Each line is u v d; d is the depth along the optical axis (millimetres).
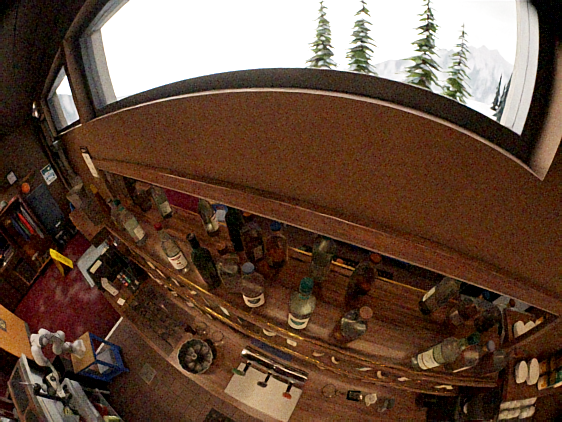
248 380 1068
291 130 352
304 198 454
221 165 500
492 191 213
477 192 235
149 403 1448
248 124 382
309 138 348
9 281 1674
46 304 2114
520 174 156
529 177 143
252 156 437
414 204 328
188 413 1439
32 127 1814
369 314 460
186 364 1129
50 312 2024
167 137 514
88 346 1303
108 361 1539
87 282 2567
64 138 1076
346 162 346
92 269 1590
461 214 280
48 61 439
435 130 223
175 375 1743
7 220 1748
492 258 279
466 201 259
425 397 804
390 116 251
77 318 2070
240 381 1062
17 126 1399
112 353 1673
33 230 2257
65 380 893
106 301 2354
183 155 539
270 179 461
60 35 280
